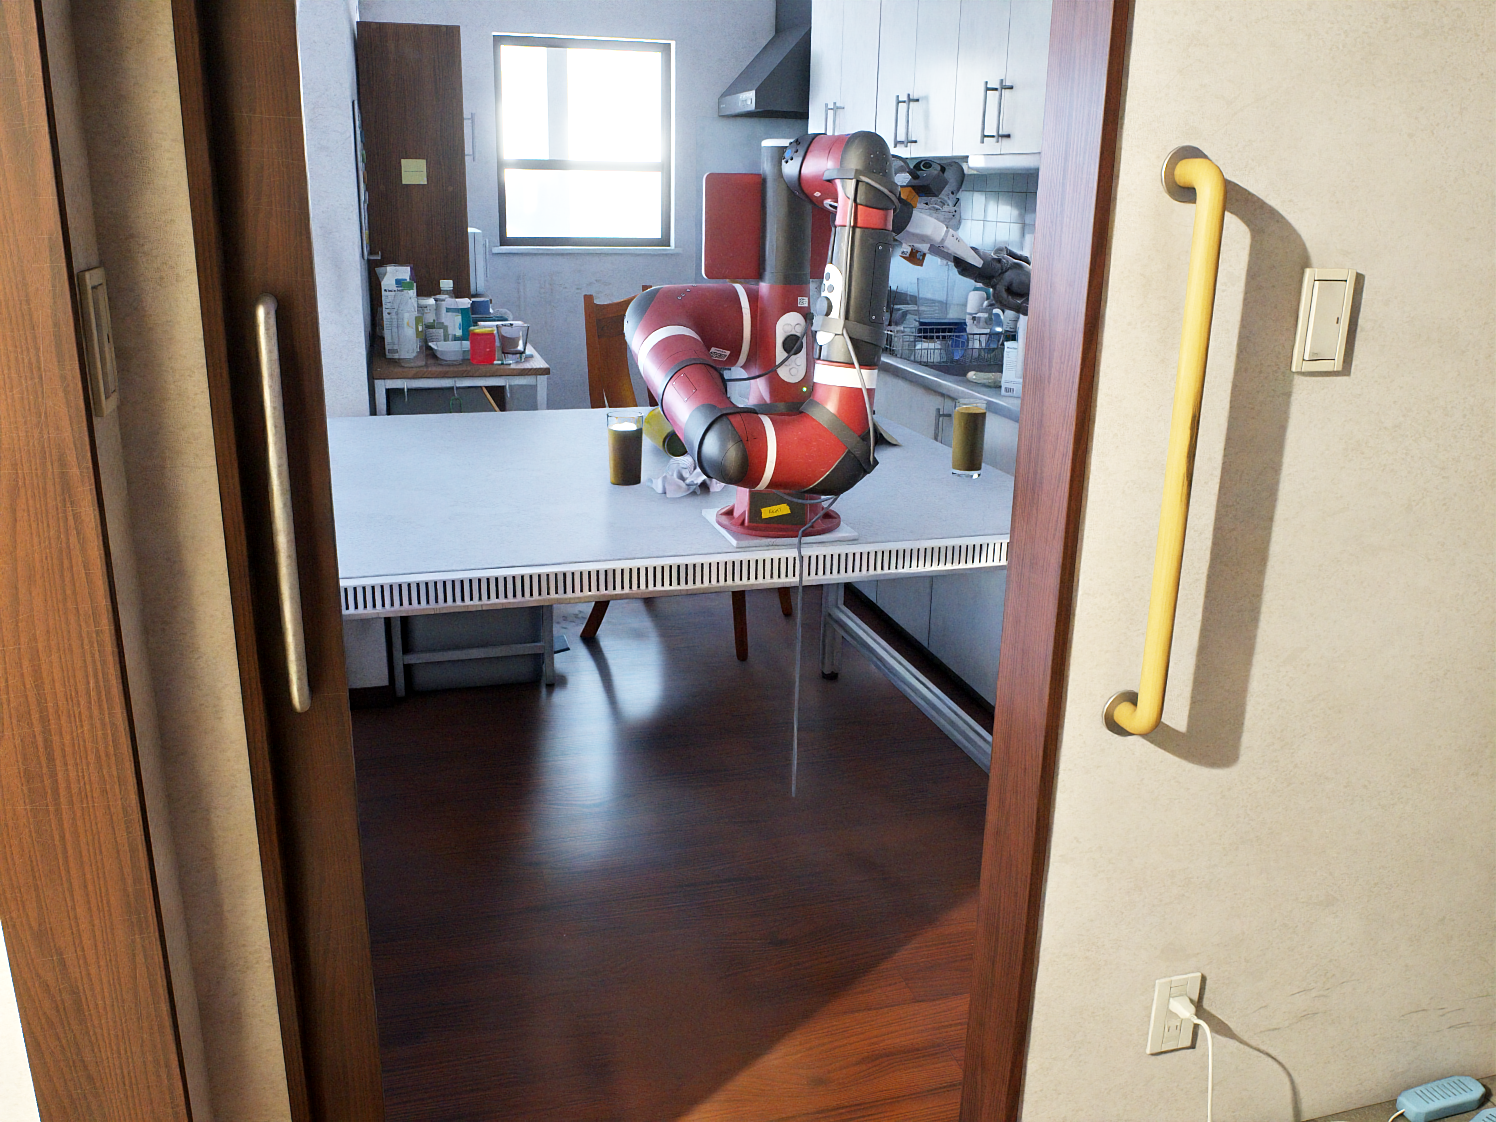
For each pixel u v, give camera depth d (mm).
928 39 3879
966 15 3619
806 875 2497
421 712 3219
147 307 1098
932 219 1841
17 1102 1277
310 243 1161
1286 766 1631
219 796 1244
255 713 1225
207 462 1150
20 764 1045
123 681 1051
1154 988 1680
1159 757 1566
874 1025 2050
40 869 1075
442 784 2838
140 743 1121
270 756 1252
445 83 3835
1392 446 1528
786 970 2191
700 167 5652
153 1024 1146
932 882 2480
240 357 1172
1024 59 3311
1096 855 1583
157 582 1168
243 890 1279
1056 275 1404
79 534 1006
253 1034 1329
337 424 2866
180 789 1231
